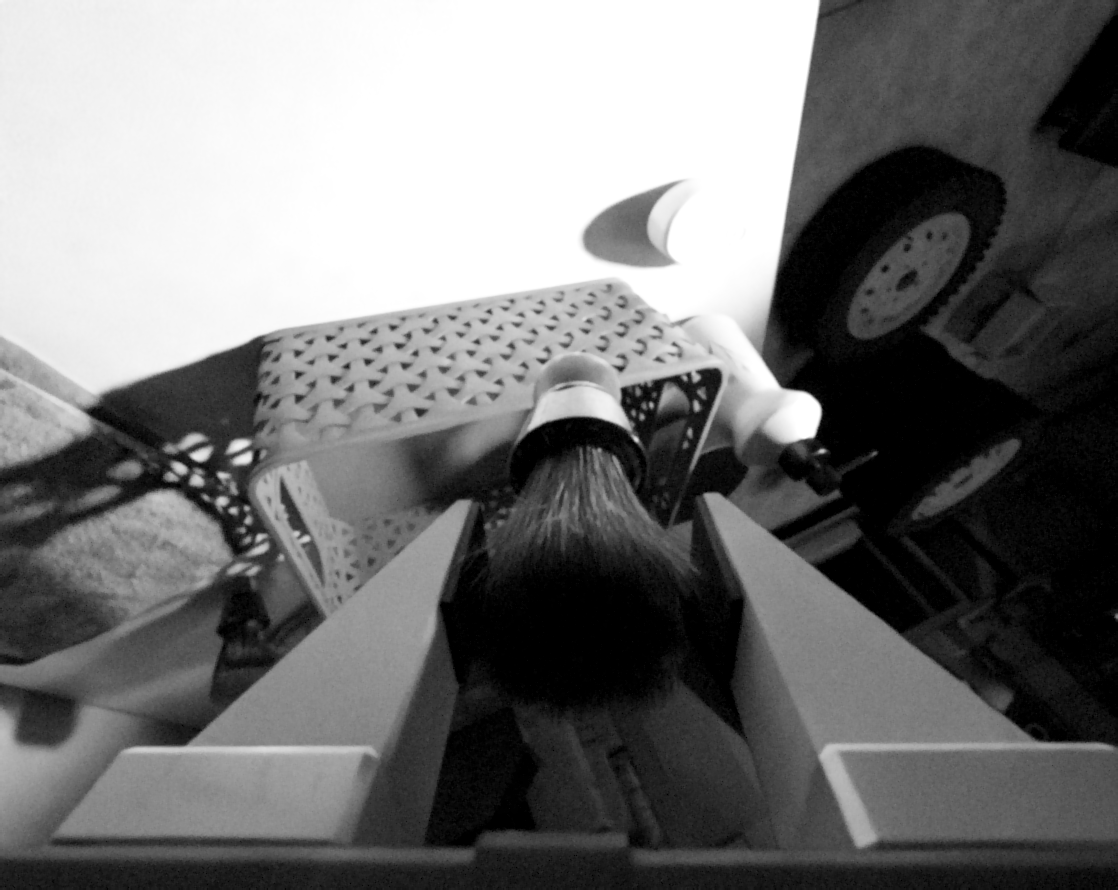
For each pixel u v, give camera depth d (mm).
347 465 395
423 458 421
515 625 97
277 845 52
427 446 414
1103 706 3397
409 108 256
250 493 239
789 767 69
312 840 51
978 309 2283
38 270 244
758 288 445
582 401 136
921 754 56
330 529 415
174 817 54
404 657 77
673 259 351
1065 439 4101
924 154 1521
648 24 272
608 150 310
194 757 60
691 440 373
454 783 694
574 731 983
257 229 267
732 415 397
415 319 323
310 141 250
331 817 53
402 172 275
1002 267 2250
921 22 1296
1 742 407
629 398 434
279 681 74
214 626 476
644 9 266
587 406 134
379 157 266
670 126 315
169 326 283
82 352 275
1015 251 2201
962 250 1690
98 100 213
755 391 387
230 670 381
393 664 76
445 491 461
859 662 72
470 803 678
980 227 1617
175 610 441
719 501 111
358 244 292
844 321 1684
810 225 1610
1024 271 2347
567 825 798
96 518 299
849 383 2026
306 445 239
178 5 203
